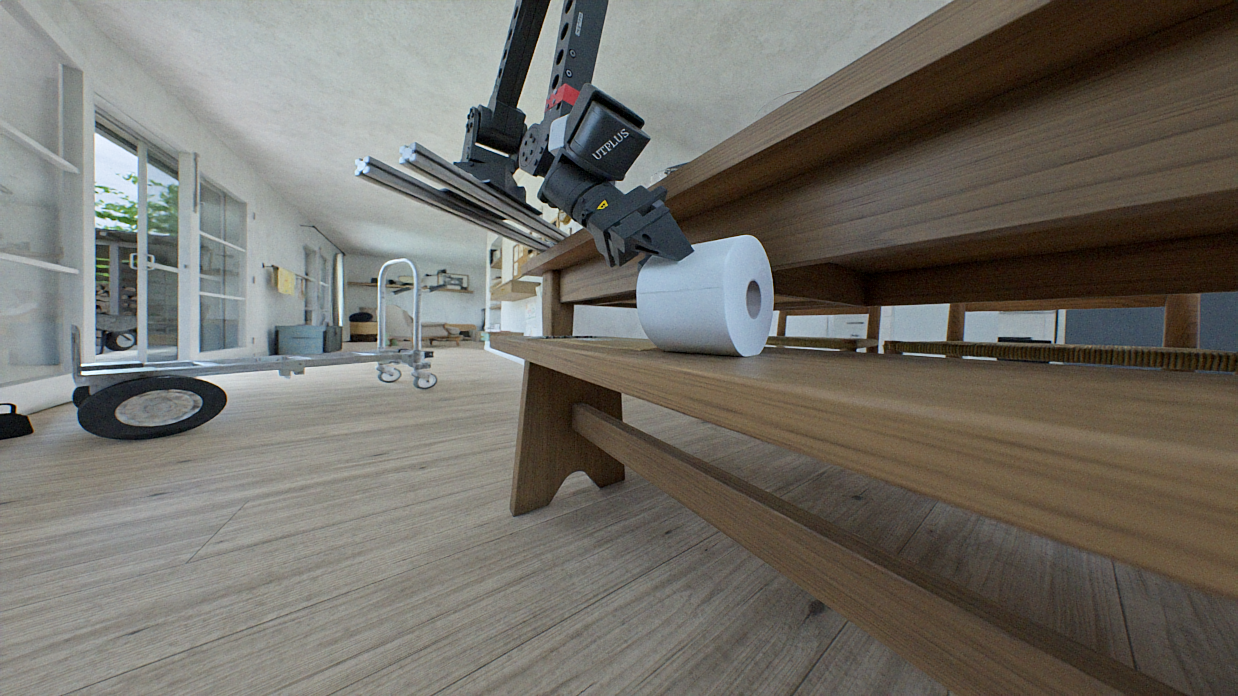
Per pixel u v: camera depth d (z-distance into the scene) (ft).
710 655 1.074
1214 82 0.485
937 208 0.746
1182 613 1.264
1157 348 2.002
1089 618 1.235
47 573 1.379
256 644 1.088
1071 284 1.893
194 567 1.425
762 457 2.752
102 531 1.659
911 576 0.638
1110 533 0.222
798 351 1.088
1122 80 0.550
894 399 0.335
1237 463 0.189
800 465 2.600
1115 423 0.255
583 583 1.368
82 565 1.427
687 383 0.578
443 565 1.459
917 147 0.778
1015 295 2.072
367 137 7.754
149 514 1.811
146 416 2.958
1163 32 0.519
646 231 0.718
